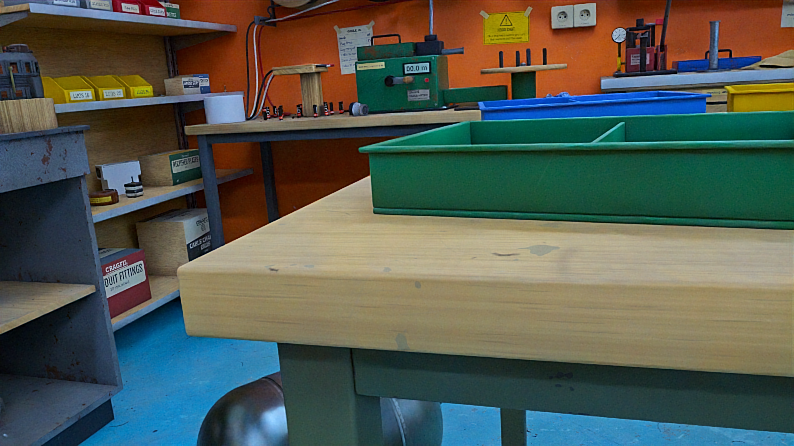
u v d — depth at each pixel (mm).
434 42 2302
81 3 2063
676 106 676
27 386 1837
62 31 2396
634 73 1992
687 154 286
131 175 2519
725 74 1838
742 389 253
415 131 2206
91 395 1755
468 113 2104
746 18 2303
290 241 317
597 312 231
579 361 238
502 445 1072
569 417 1681
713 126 426
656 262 243
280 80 2921
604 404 272
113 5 2200
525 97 2252
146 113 2854
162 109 2960
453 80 2681
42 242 1761
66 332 1814
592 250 265
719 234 276
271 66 2918
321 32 2807
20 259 1802
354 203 406
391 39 2720
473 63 2639
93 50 2547
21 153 1471
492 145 323
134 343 2399
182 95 2522
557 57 2534
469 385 289
